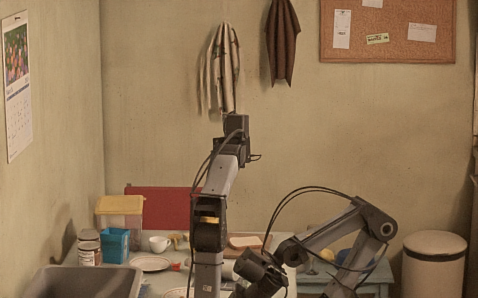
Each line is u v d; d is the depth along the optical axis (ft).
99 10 14.214
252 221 14.673
